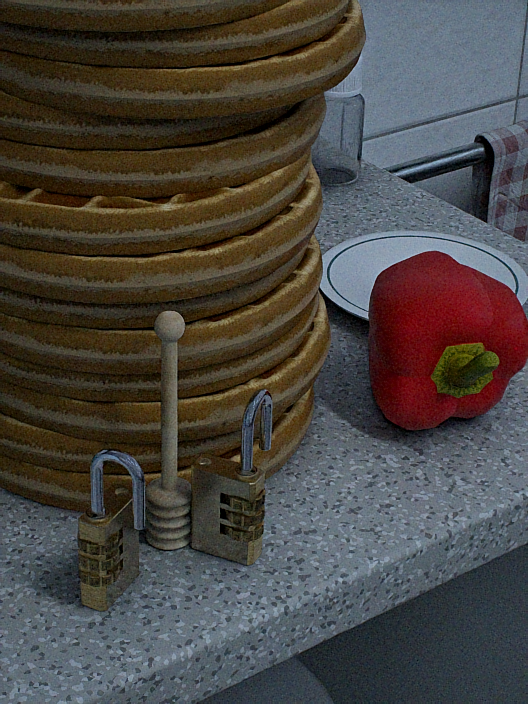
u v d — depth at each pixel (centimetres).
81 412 67.0
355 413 77.2
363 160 104.2
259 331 66.8
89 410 66.9
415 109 135.5
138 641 62.2
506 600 102.5
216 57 59.9
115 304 64.0
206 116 60.6
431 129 137.7
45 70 60.2
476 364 70.3
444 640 109.4
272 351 68.8
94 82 59.7
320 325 73.4
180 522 66.7
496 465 73.7
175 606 64.1
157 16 57.6
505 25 137.9
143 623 63.1
